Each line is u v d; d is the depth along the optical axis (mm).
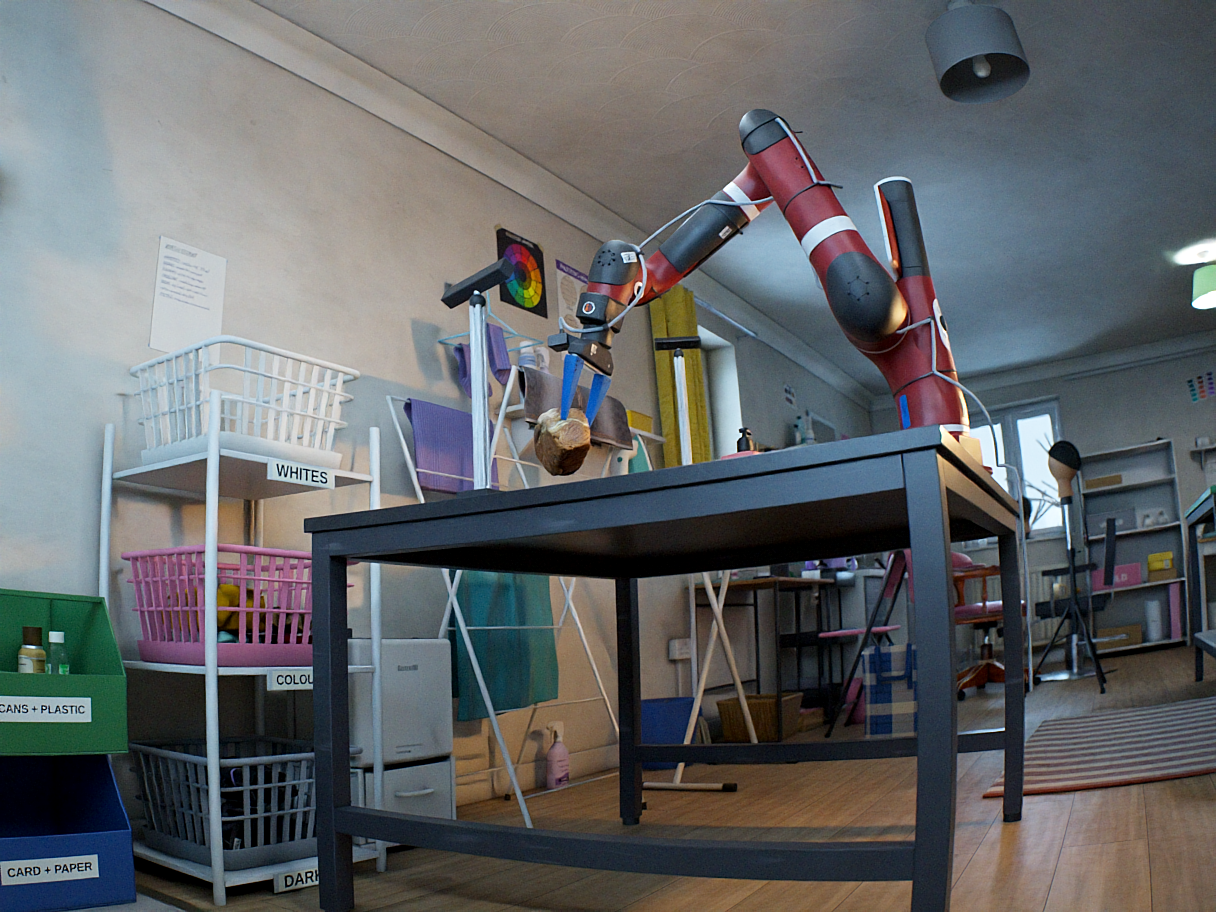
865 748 1978
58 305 2036
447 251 3194
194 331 2330
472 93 3072
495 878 1825
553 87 3035
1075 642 4664
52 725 1509
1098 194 3528
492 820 2492
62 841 1464
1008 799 1725
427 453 2753
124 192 2222
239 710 2227
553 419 1793
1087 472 5936
